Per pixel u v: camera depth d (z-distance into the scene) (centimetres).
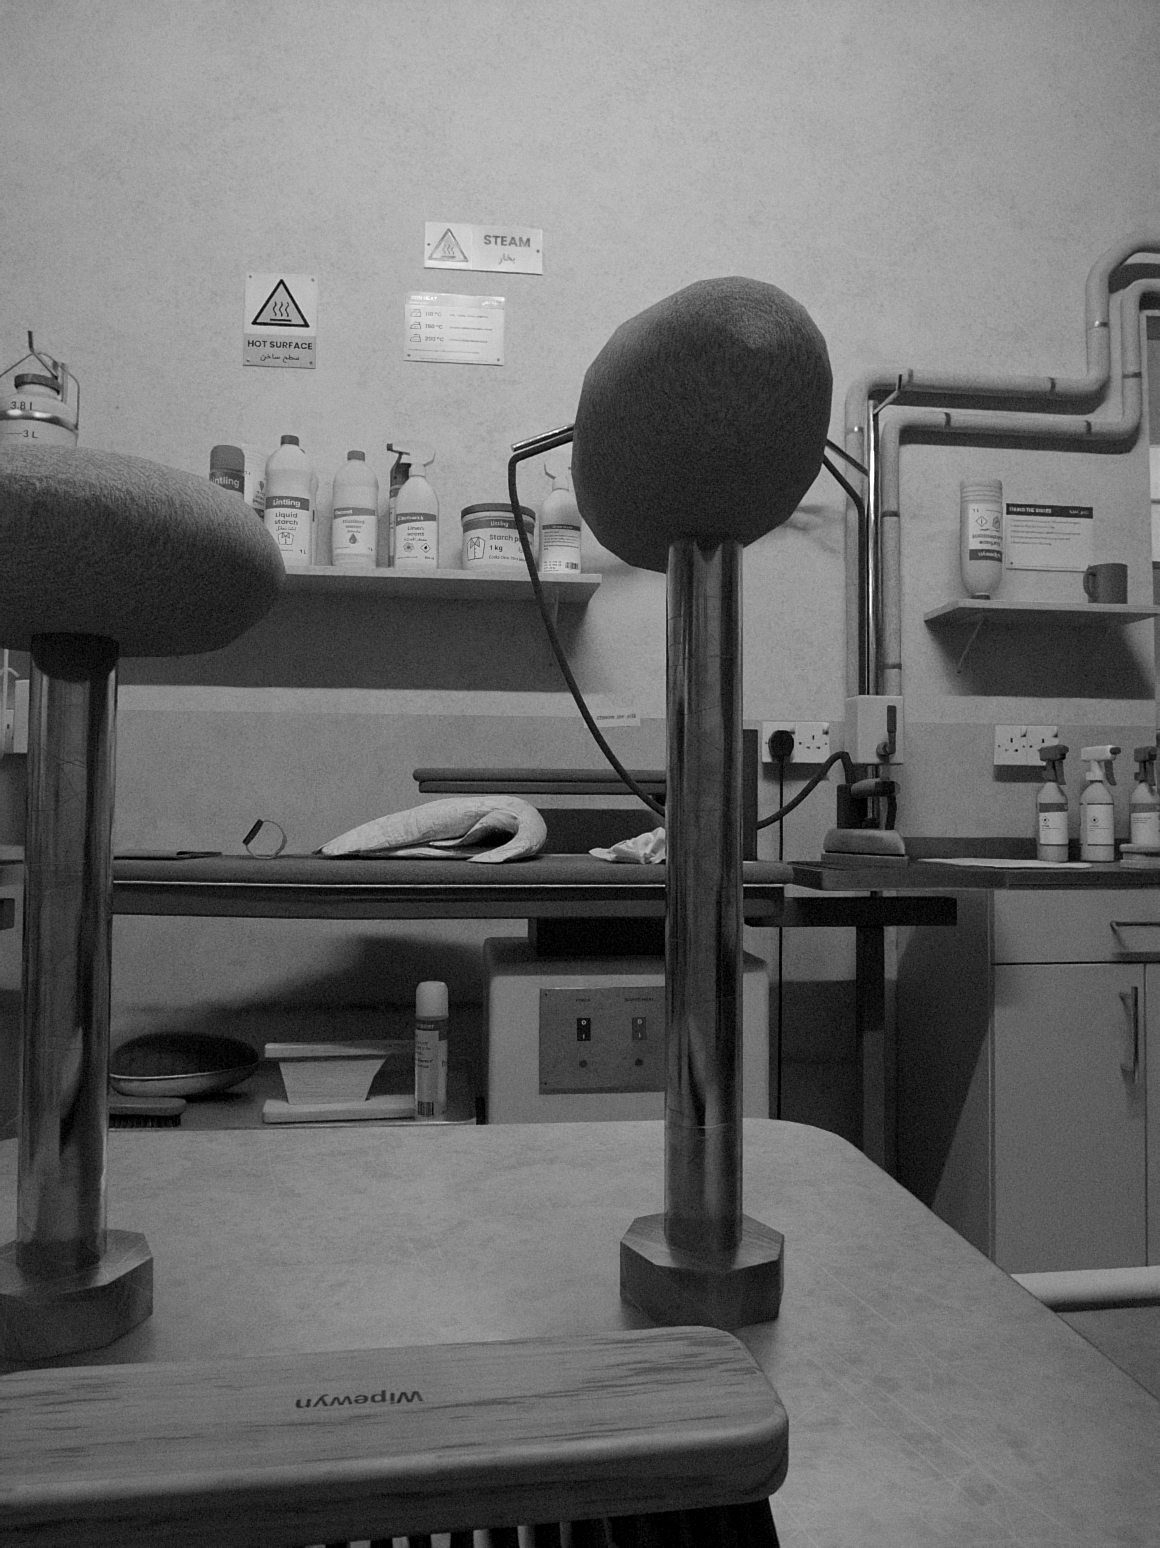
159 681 218.4
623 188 233.7
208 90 224.6
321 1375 25.0
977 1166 194.6
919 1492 26.9
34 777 35.5
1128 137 247.7
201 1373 25.0
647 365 34.4
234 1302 37.3
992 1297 38.0
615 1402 23.9
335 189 226.7
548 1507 21.9
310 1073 174.9
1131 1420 30.1
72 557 31.1
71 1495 20.5
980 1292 38.4
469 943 223.0
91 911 35.8
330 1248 42.1
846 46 240.9
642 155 234.5
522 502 228.2
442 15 230.9
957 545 238.6
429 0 230.7
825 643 234.2
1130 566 243.0
